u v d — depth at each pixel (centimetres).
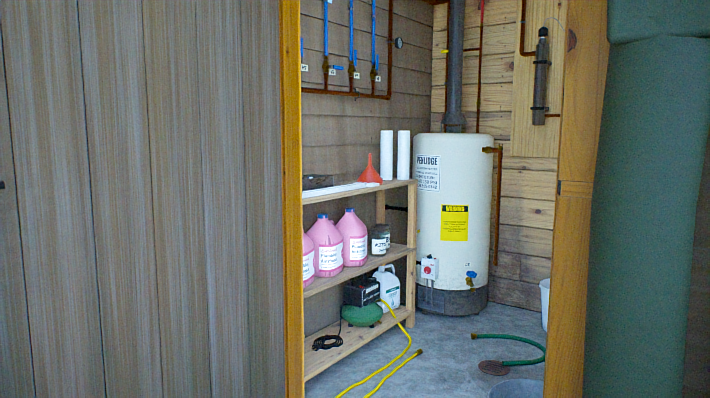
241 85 138.1
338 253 208.4
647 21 83.4
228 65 134.2
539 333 255.9
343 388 201.4
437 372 214.9
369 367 219.1
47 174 102.3
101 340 114.3
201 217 132.0
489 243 277.6
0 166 95.8
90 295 111.3
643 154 86.1
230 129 136.6
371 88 253.8
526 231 283.9
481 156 259.3
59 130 103.3
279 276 156.2
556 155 268.0
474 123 294.7
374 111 258.2
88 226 109.6
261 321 152.1
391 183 233.0
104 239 112.6
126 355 119.2
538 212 278.8
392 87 270.8
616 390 93.5
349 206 248.1
